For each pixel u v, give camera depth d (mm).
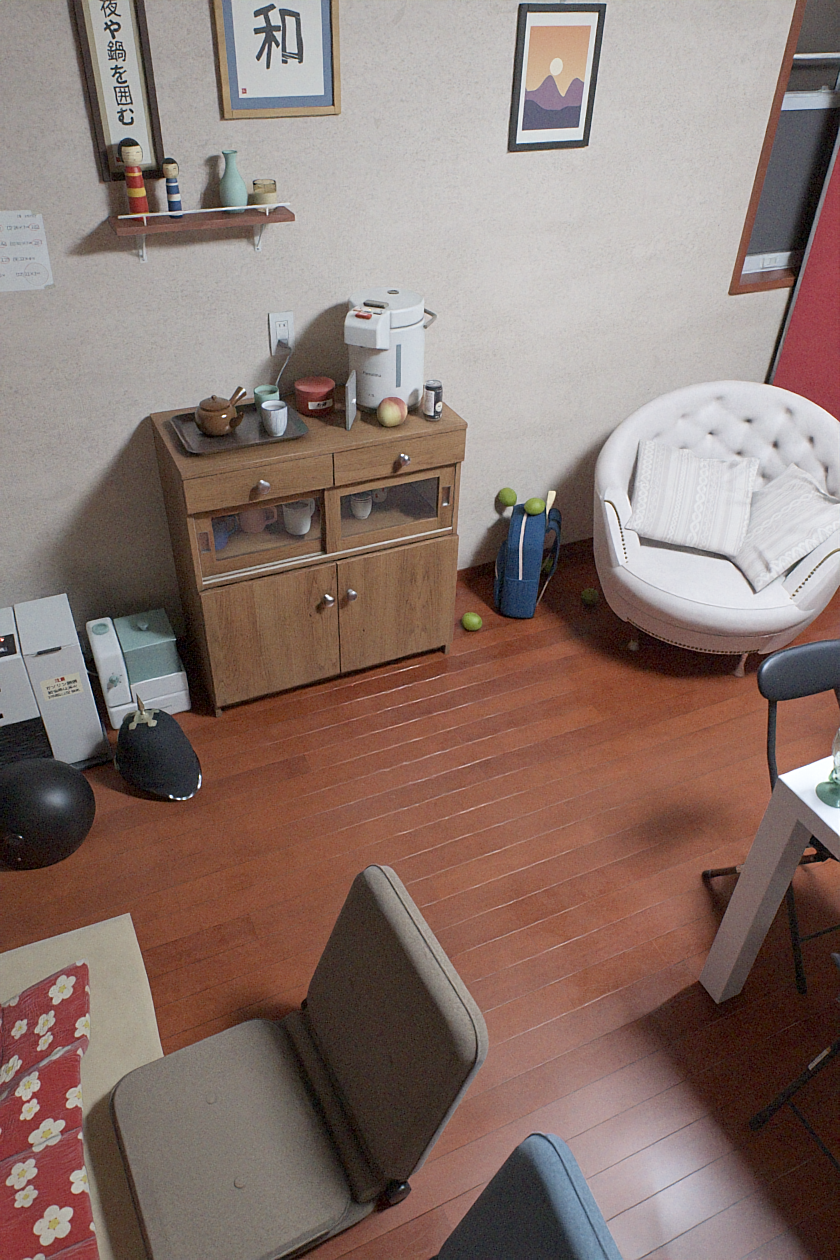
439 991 1585
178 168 2146
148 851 2378
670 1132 1857
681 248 2971
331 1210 1652
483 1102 1894
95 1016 2008
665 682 2971
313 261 2482
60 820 2247
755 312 3266
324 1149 1734
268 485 2333
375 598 2750
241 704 2833
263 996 2067
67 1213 1687
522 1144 1420
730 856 2417
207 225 2201
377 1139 1715
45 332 2296
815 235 3101
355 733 2745
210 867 2344
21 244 2162
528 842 2436
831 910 2291
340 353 2672
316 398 2495
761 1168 1807
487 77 2398
